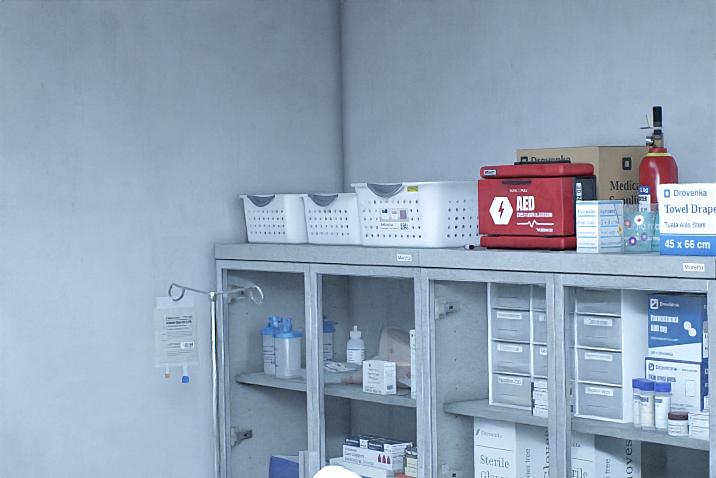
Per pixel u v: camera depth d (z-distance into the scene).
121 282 4.233
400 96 4.439
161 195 4.301
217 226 4.405
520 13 4.056
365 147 4.568
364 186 3.898
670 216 3.141
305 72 4.571
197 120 4.364
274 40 4.508
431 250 3.656
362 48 4.565
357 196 3.929
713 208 3.059
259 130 4.482
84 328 4.171
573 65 3.916
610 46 3.819
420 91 4.371
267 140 4.498
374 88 4.528
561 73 3.949
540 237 3.495
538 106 4.016
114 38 4.214
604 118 3.841
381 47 4.497
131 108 4.245
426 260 3.671
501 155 4.127
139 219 4.263
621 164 3.618
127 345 4.246
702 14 3.598
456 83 4.255
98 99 4.188
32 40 4.077
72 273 4.150
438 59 4.309
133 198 4.251
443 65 4.293
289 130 4.541
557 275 3.348
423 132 4.367
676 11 3.657
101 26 4.191
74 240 4.152
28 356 4.080
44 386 4.107
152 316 4.289
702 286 3.046
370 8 4.531
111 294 4.216
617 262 3.209
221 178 4.411
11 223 4.049
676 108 3.666
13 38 4.047
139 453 4.270
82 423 4.171
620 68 3.796
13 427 4.058
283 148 4.529
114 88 4.215
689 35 3.629
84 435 4.175
